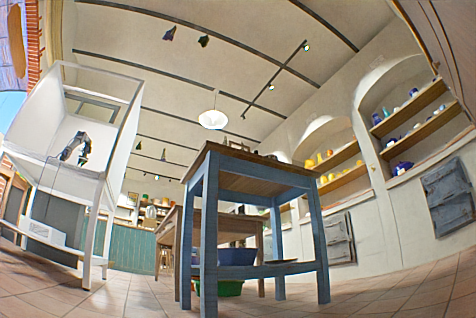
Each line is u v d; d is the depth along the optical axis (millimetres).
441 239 1018
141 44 2309
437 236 1049
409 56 1586
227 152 1067
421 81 1725
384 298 663
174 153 4792
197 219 1520
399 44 1706
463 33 147
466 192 889
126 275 2255
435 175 1207
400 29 1667
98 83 2710
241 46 2374
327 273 1018
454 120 1308
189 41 2394
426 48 449
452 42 219
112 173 1335
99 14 1710
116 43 2176
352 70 2406
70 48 1860
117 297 854
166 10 1861
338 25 2076
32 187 1378
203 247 789
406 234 1356
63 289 572
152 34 2222
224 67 2836
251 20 2184
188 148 4374
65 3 1159
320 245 1100
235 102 3402
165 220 1803
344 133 2815
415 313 340
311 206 1263
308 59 2680
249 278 810
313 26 2159
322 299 927
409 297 519
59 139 1725
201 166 1149
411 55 1560
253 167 1144
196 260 2316
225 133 3909
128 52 2318
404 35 1625
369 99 2235
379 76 1985
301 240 2557
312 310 816
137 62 2437
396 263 1333
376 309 551
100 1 1470
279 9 2007
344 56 2561
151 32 2189
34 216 1270
